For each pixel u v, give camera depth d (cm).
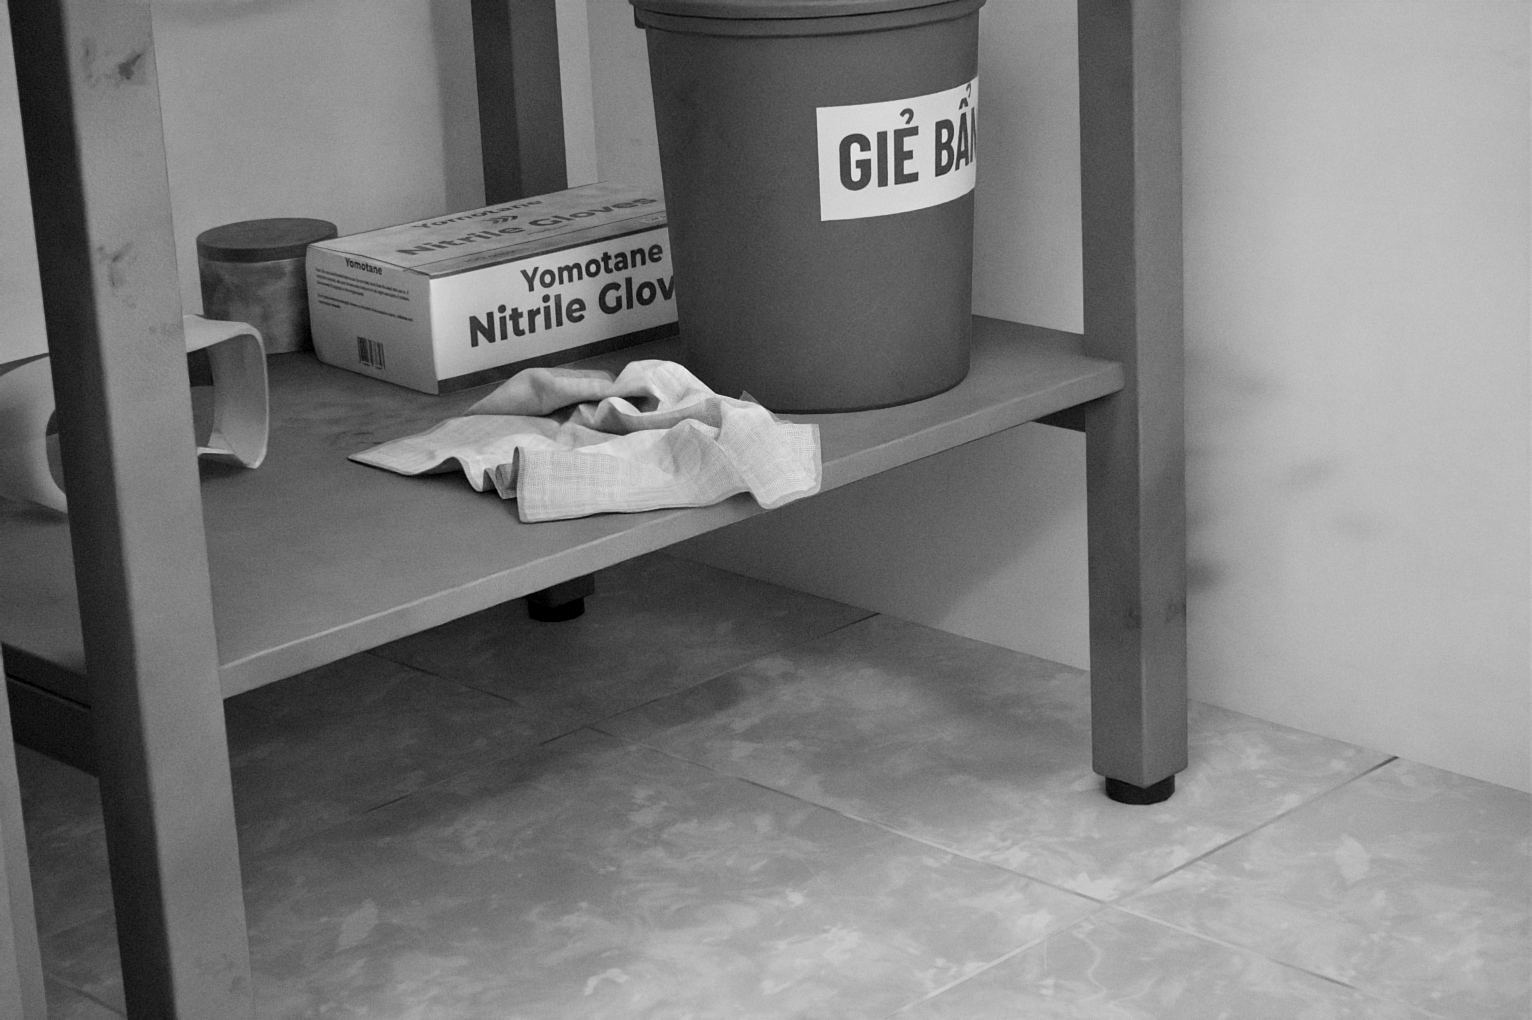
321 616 133.0
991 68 187.6
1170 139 163.6
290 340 176.3
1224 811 172.1
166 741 125.2
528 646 202.9
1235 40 174.3
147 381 121.5
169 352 122.0
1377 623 177.1
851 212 155.4
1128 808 173.1
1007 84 187.0
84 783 184.1
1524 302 165.1
